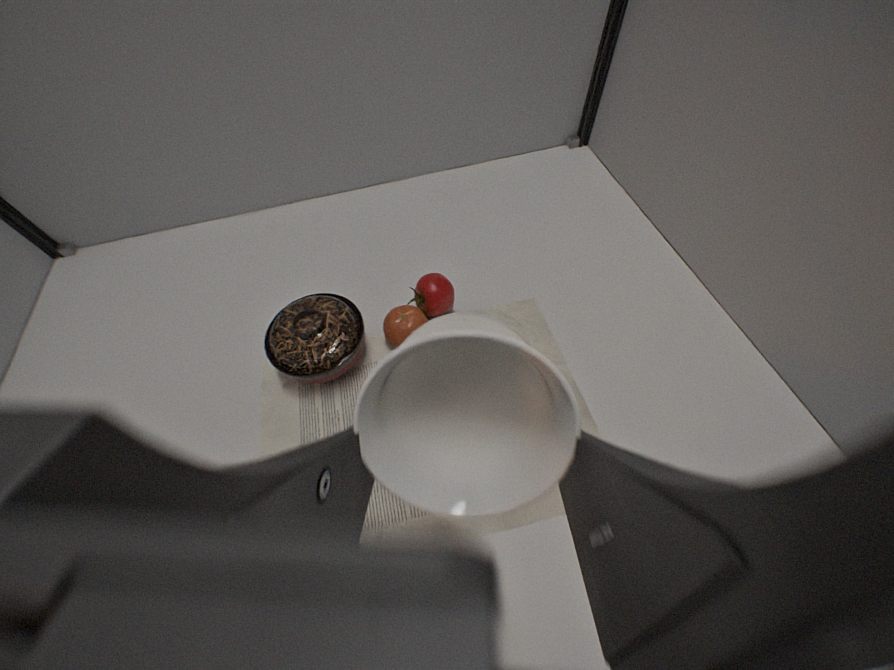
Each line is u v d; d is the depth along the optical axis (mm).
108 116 556
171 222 714
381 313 578
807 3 362
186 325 594
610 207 666
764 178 440
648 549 73
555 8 576
